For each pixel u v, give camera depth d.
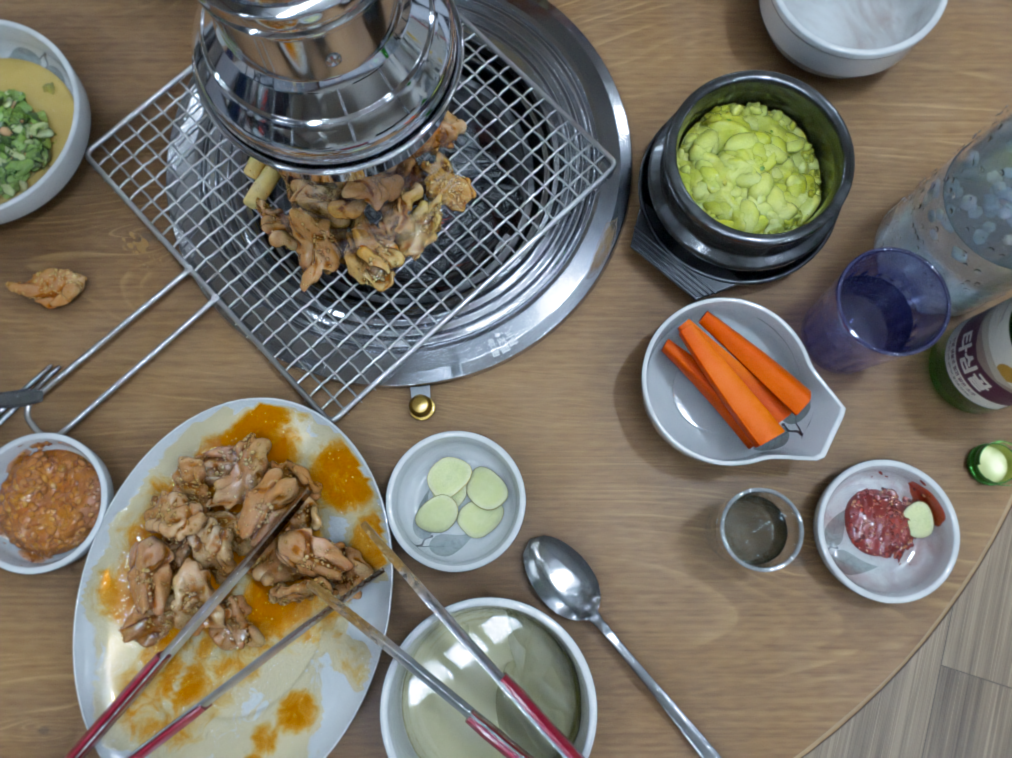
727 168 0.537
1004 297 0.575
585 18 0.621
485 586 0.537
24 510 0.533
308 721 0.507
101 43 0.619
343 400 0.562
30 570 0.514
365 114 0.412
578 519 0.545
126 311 0.576
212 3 0.345
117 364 0.568
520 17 0.614
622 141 0.593
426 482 0.546
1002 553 1.252
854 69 0.566
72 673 0.527
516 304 0.570
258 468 0.523
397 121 0.421
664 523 0.544
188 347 0.570
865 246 0.583
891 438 0.555
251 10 0.343
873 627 0.530
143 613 0.500
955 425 0.557
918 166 0.595
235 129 0.425
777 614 0.532
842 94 0.607
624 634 0.530
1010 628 1.229
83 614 0.513
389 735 0.461
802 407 0.505
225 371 0.567
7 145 0.580
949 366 0.533
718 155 0.544
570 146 0.599
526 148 0.635
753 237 0.510
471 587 0.537
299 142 0.417
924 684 1.214
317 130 0.413
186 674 0.521
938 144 0.599
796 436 0.528
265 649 0.523
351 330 0.569
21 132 0.583
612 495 0.548
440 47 0.426
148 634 0.519
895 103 0.606
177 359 0.569
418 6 0.416
